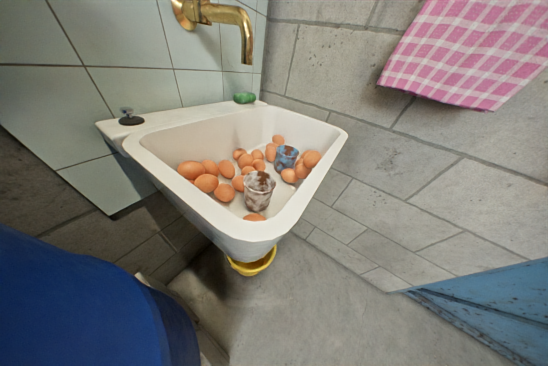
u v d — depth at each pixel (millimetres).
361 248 757
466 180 391
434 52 266
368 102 426
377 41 350
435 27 253
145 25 238
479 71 246
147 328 165
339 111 483
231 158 448
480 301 631
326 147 451
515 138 307
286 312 708
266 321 672
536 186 323
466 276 526
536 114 276
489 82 252
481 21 224
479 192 388
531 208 345
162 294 316
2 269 78
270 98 598
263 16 416
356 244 763
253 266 839
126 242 417
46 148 214
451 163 391
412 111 382
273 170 448
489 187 371
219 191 301
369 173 535
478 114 320
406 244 599
